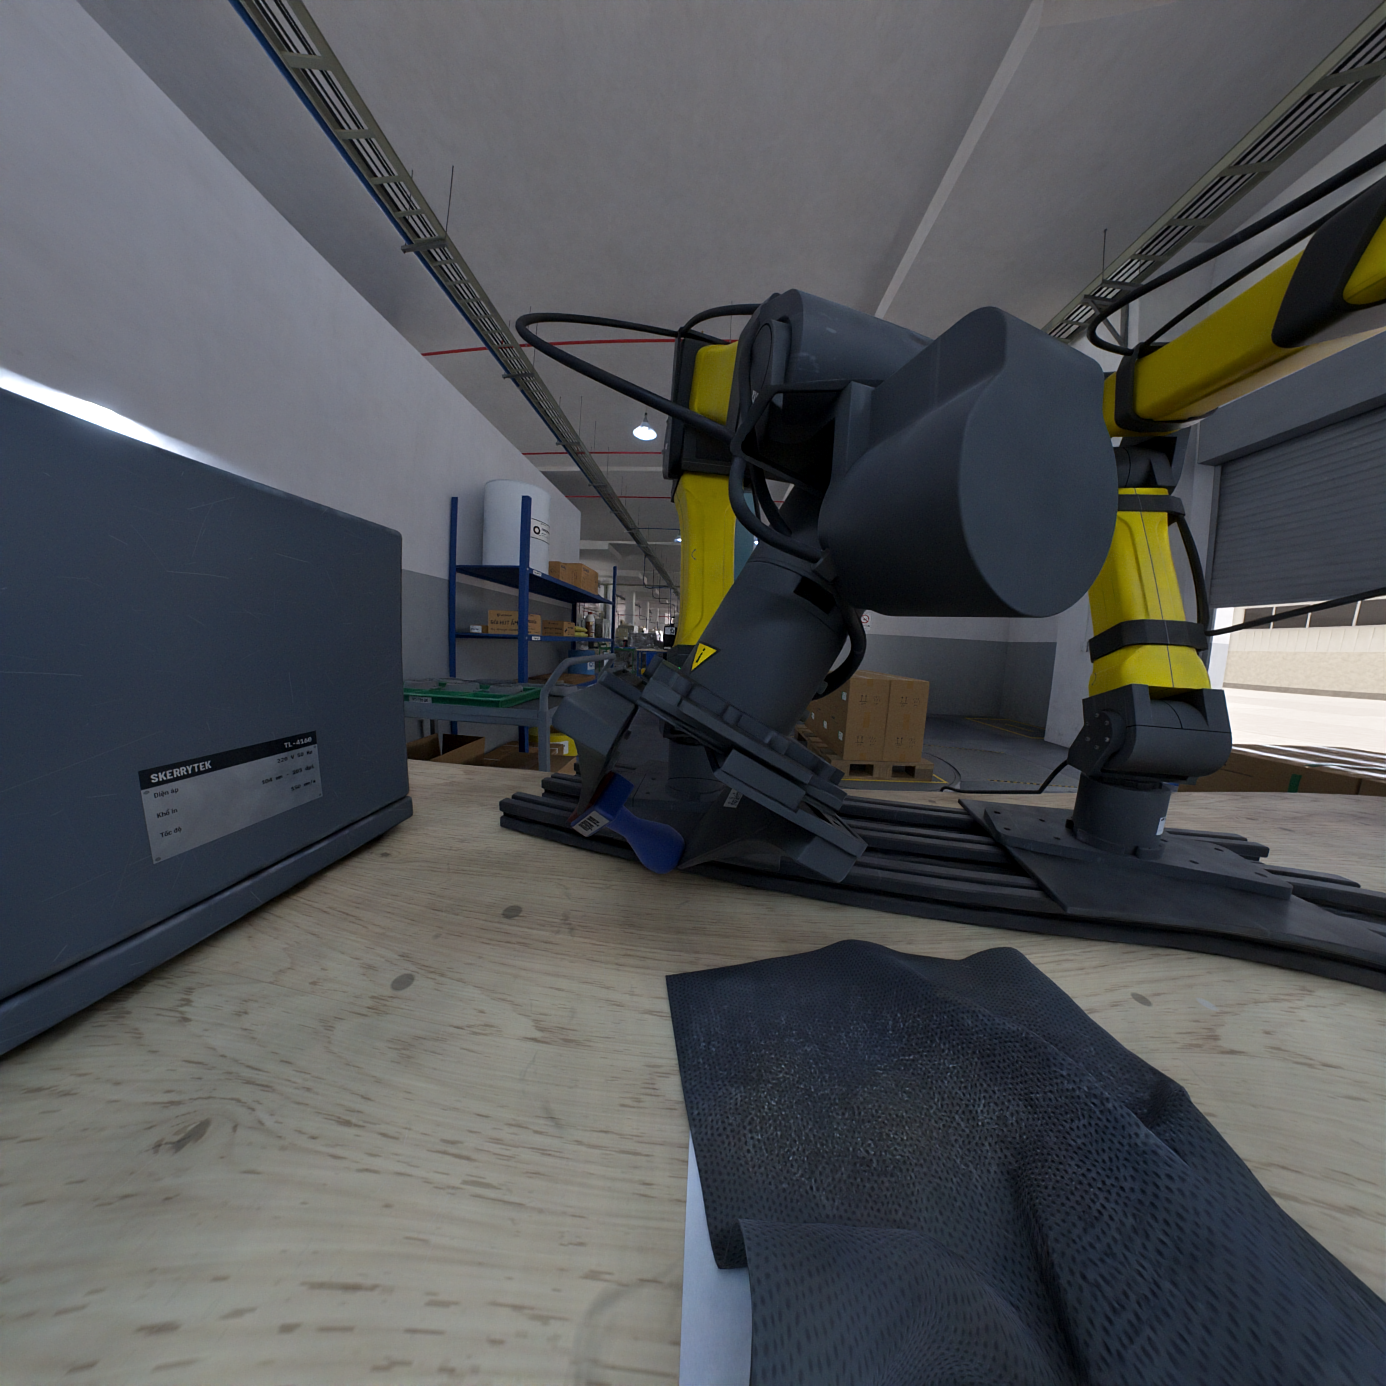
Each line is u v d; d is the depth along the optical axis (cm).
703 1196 10.8
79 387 62.0
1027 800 48.6
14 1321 9.0
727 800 19.8
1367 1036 16.5
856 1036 17.1
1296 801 46.5
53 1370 8.5
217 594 18.3
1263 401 258.3
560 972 20.5
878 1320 7.2
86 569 13.4
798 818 11.4
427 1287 8.7
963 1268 8.5
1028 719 544.5
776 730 13.9
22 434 12.2
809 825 11.5
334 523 25.5
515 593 255.6
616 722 11.4
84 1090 12.3
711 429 12.9
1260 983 18.8
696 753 35.7
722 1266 8.8
